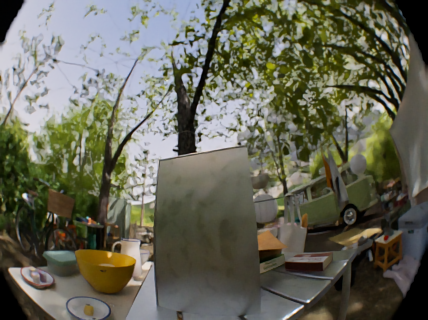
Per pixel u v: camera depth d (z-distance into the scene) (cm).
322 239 288.3
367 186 222.2
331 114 82.3
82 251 30.9
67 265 22.6
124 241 50.0
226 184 20.6
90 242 266.0
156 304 15.0
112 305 19.9
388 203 128.0
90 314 11.5
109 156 462.1
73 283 19.6
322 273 16.4
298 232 109.3
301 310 9.9
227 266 16.1
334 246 191.2
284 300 13.5
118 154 463.7
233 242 17.2
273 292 17.6
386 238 41.0
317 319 45.9
